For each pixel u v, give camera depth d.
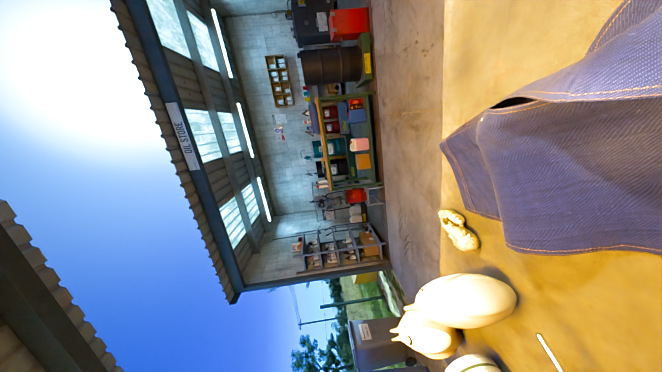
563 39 0.193
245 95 5.656
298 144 6.173
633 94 0.107
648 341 0.173
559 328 0.242
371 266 3.986
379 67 2.854
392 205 3.319
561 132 0.175
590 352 0.215
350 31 2.953
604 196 0.167
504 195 0.212
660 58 0.099
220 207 3.781
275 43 5.360
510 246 0.218
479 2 0.271
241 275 3.787
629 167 0.154
